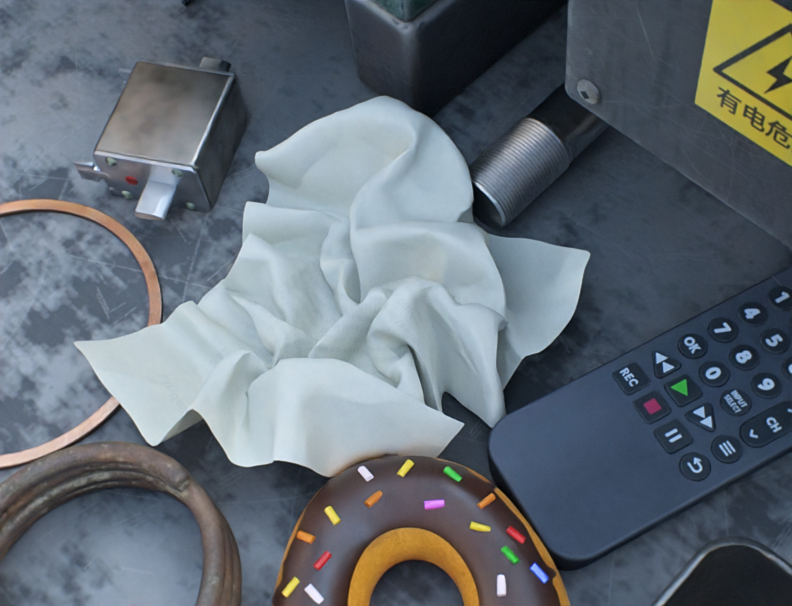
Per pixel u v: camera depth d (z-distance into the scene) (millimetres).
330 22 547
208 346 456
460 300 437
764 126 294
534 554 380
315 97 526
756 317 429
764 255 467
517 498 405
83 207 504
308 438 399
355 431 408
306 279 469
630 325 457
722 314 432
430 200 465
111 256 494
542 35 532
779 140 293
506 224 474
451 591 412
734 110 299
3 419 461
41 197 512
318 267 476
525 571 375
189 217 500
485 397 427
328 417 404
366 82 519
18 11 568
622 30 312
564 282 438
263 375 410
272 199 499
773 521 414
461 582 388
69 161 521
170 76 500
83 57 550
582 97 344
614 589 407
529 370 451
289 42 543
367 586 392
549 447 412
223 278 484
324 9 552
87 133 528
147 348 451
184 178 482
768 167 304
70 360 471
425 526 390
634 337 454
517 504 406
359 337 433
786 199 307
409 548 397
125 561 428
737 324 429
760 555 360
